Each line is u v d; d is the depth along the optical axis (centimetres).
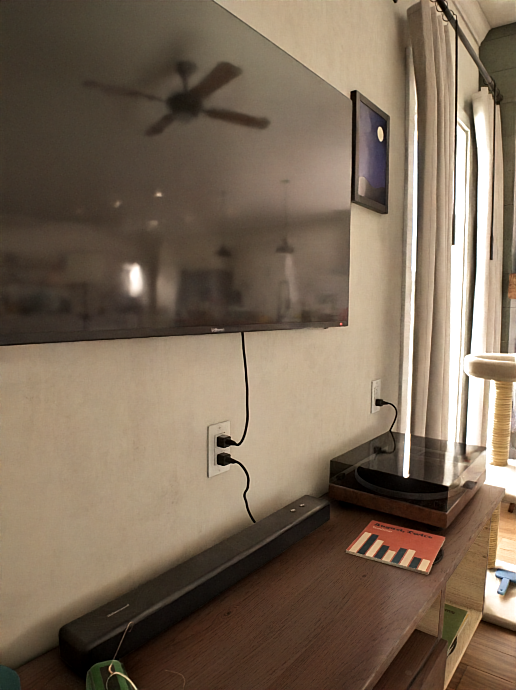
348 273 138.1
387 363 180.2
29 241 64.9
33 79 63.5
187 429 99.8
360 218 156.2
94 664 65.7
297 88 113.0
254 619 84.6
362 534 116.3
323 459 145.8
